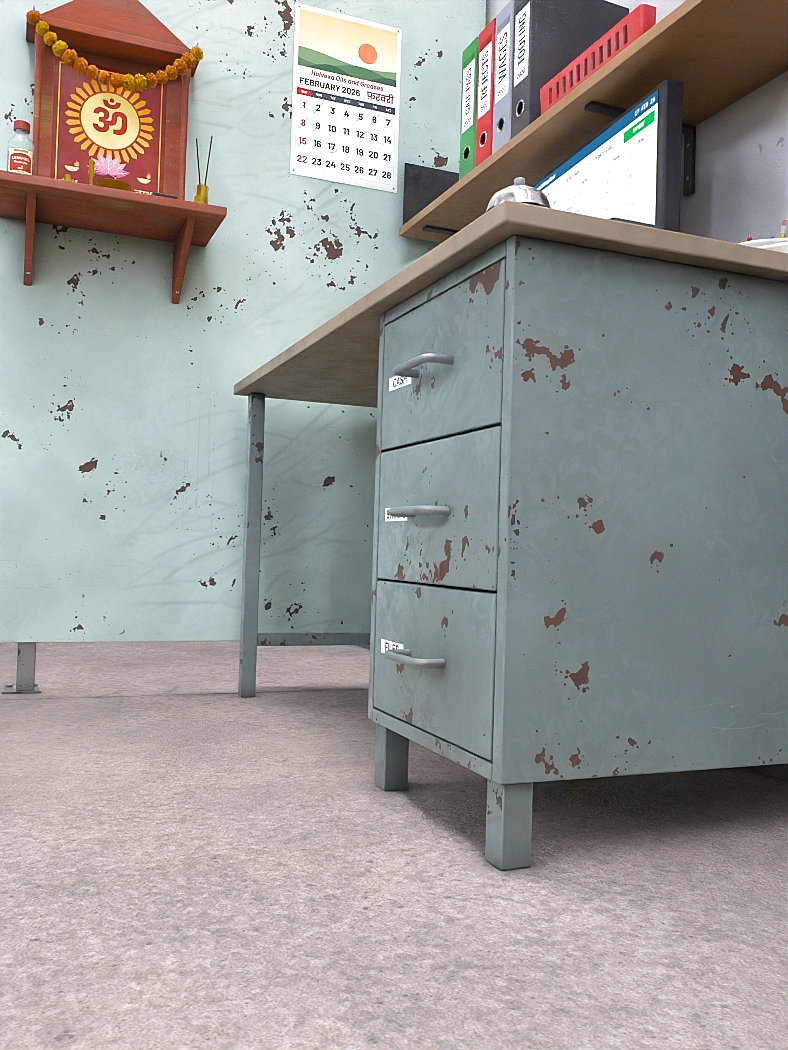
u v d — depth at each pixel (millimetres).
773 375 1207
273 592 2394
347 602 2468
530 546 1069
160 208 2074
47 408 2196
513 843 1067
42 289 2195
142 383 2278
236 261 2369
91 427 2233
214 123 2352
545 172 2060
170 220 2149
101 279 2245
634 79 1647
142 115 2274
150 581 2279
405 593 1320
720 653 1169
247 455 2245
